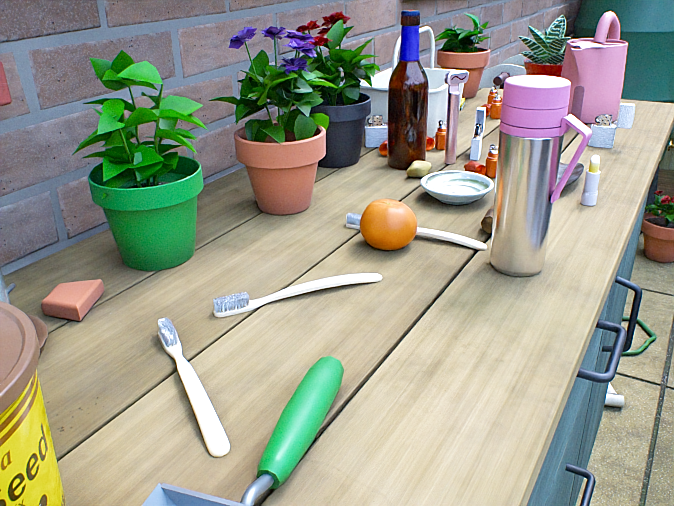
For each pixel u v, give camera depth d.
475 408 0.458
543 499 0.735
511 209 0.609
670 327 2.165
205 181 0.930
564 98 0.561
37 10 0.647
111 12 0.726
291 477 0.402
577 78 1.145
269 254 0.700
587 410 1.109
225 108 0.933
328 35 0.927
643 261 2.618
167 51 0.813
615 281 1.039
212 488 0.395
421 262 0.673
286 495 0.389
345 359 0.517
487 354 0.519
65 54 0.687
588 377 0.718
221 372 0.505
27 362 0.301
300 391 0.438
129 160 0.634
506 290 0.614
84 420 0.456
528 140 0.573
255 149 0.745
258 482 0.366
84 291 0.594
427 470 0.405
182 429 0.445
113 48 0.740
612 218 0.769
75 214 0.739
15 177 0.665
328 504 0.382
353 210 0.812
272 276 0.652
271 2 0.976
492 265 0.656
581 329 0.549
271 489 0.401
